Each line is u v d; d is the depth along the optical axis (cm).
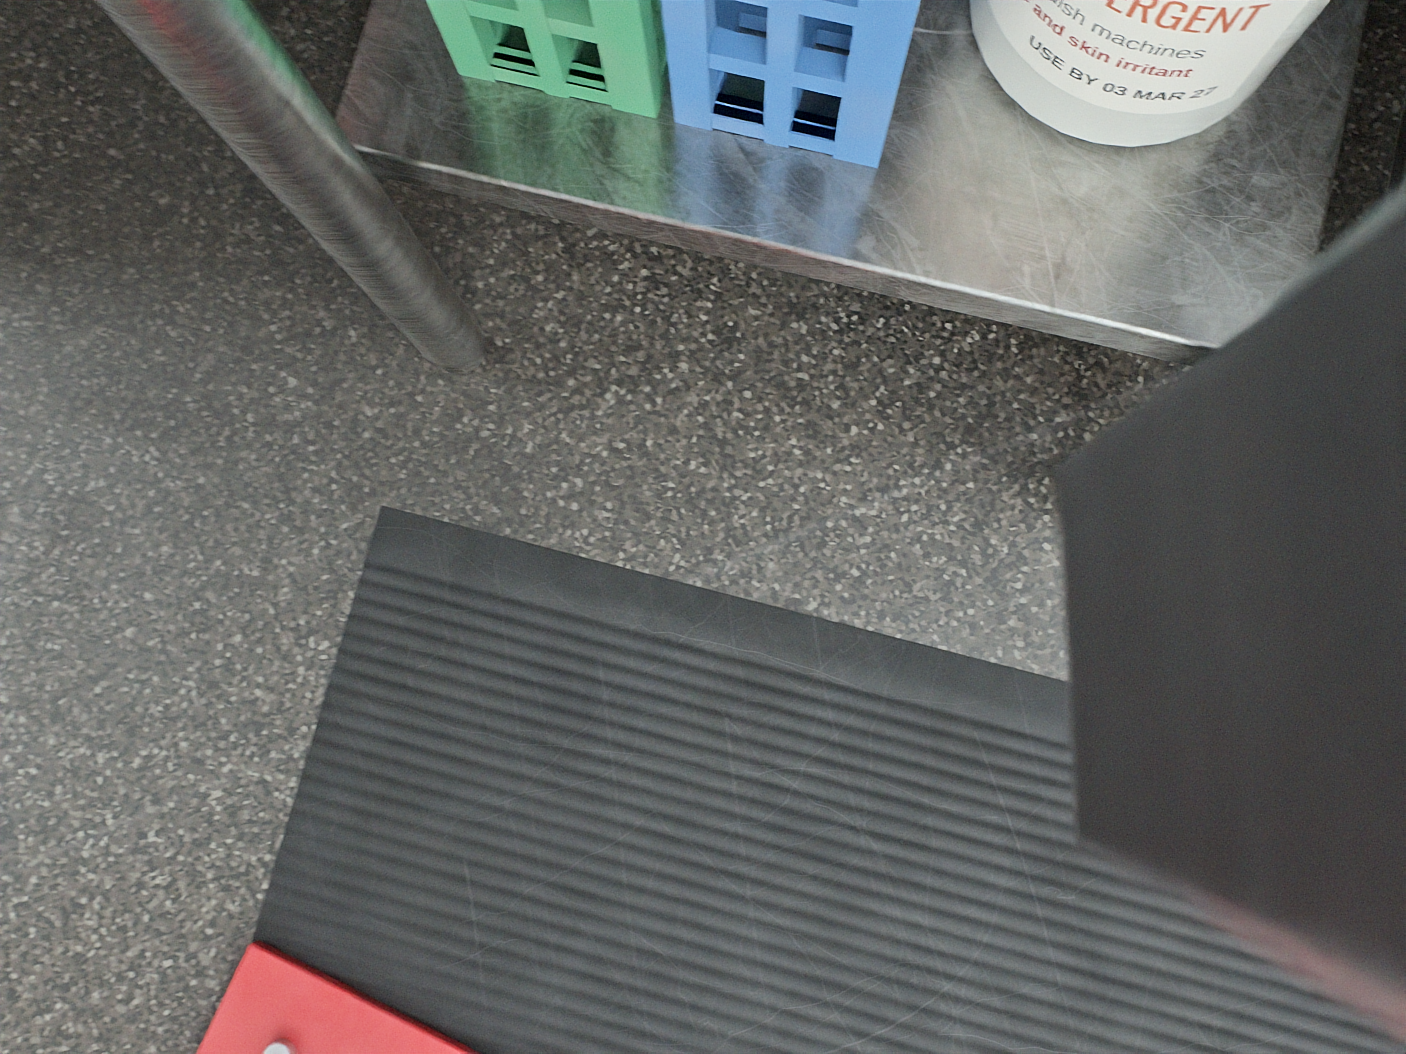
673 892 74.5
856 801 74.6
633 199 56.1
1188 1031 71.7
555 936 74.3
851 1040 72.6
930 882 73.8
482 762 76.2
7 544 80.1
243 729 77.6
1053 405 78.0
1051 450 77.6
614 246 81.0
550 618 77.1
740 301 80.0
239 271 82.0
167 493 80.1
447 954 74.6
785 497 78.0
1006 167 55.4
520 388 79.9
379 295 63.0
